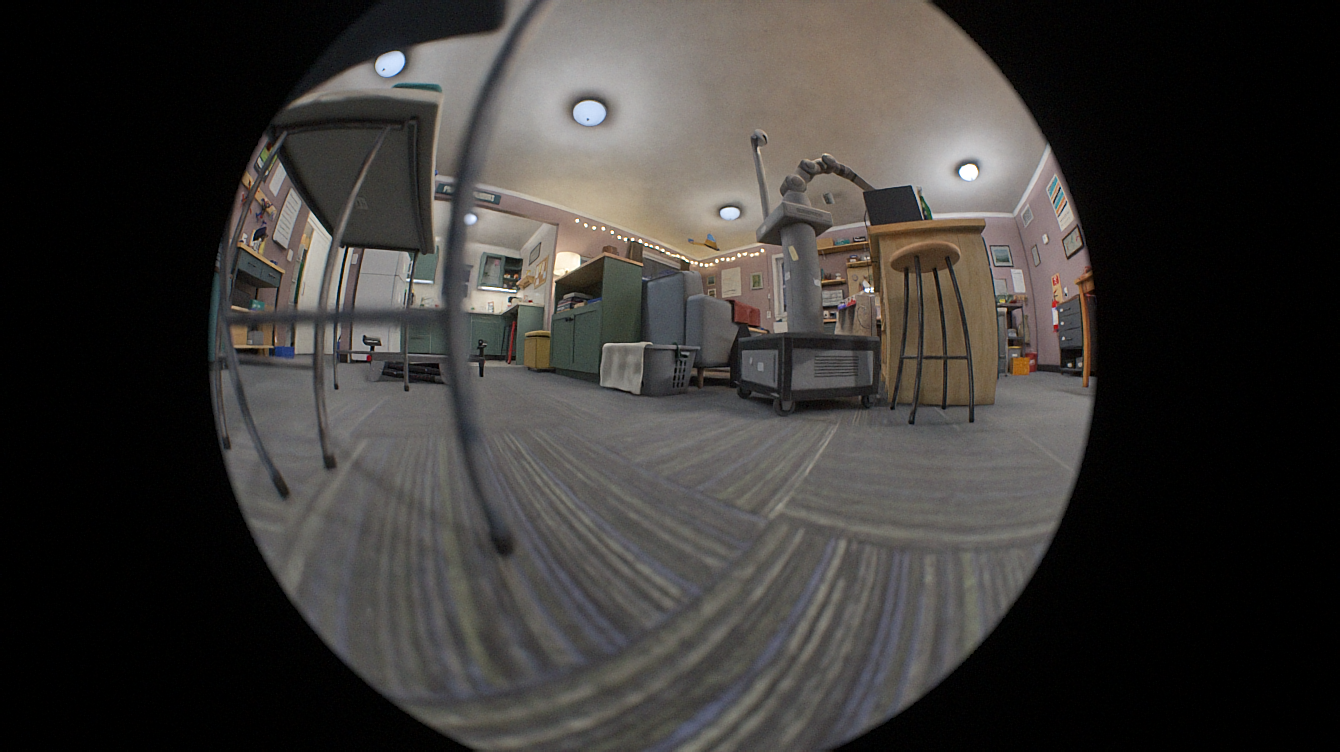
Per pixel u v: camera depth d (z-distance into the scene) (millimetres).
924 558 110
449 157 1936
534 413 822
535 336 2436
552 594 152
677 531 267
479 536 207
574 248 3695
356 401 550
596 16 748
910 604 68
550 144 2151
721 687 62
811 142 1872
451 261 114
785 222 1015
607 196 3310
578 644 102
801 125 1681
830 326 3218
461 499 269
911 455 358
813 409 918
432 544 164
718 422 795
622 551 228
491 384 1399
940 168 1309
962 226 546
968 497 149
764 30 773
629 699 55
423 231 752
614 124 1953
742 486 376
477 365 2856
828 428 650
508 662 67
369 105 139
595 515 295
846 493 299
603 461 481
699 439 631
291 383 410
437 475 311
